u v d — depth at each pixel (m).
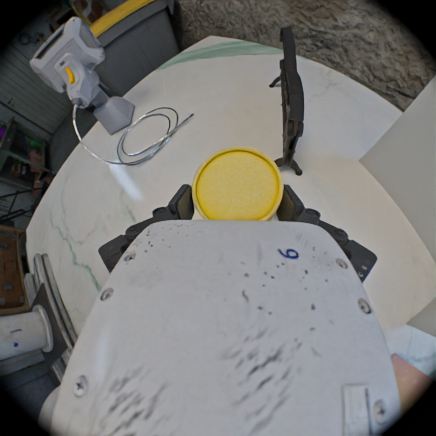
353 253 0.070
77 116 1.994
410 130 0.102
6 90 1.080
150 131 0.327
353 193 0.200
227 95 0.298
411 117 0.093
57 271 0.322
